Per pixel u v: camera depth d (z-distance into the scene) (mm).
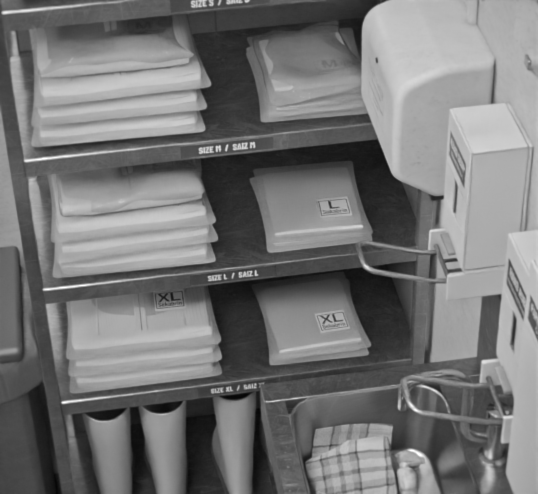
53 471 3424
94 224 2569
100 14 2290
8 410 2780
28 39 2777
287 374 2828
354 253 2670
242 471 3058
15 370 2710
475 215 2079
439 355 2781
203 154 2482
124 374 2790
